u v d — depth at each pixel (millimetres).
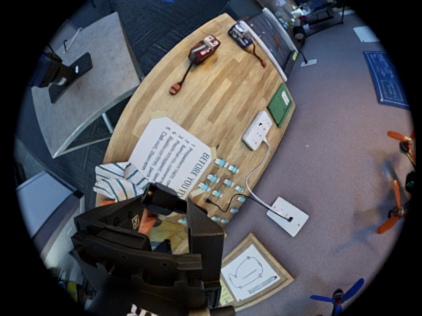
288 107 332
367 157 108
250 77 245
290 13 303
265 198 335
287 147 353
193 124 225
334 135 212
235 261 267
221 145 269
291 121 379
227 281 229
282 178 320
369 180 91
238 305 139
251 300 136
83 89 132
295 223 209
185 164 244
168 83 177
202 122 232
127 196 180
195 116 222
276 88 295
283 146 369
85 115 160
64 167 483
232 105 249
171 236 289
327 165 210
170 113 198
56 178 416
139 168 200
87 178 668
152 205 87
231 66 215
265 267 192
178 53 160
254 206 352
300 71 418
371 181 85
